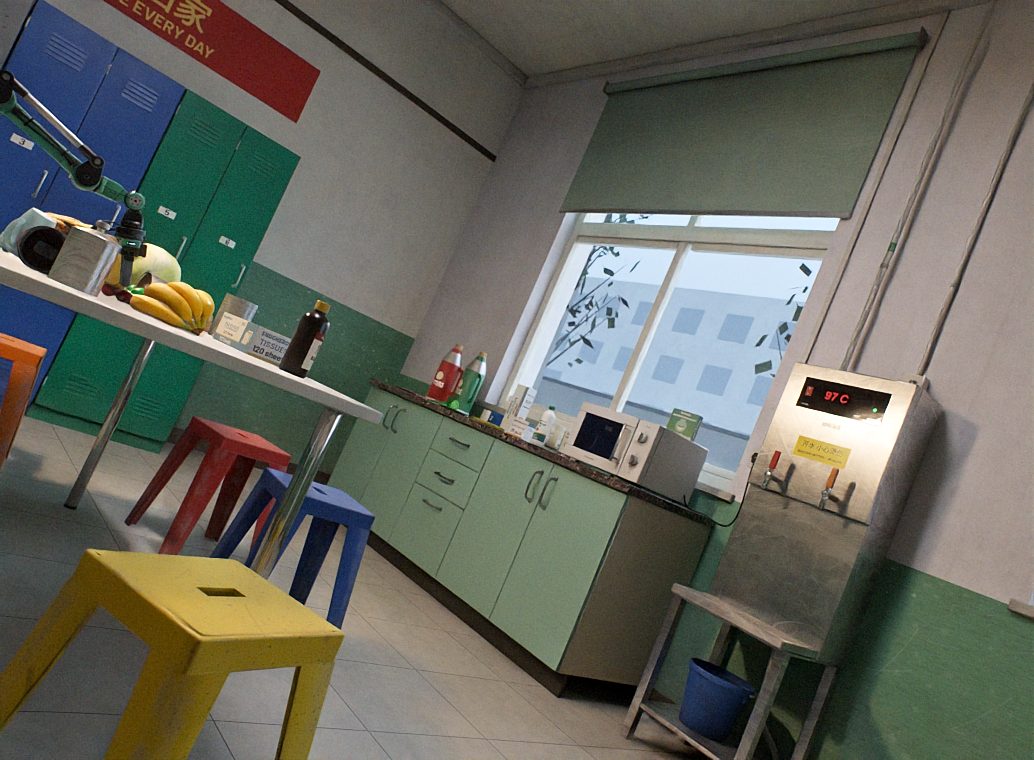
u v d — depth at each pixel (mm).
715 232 3875
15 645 1613
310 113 4659
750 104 3869
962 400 2654
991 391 2599
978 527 2478
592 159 4645
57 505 2586
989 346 2656
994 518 2456
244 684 1854
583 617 2770
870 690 2525
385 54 4875
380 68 4872
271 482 2202
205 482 2535
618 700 3063
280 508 1513
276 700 1840
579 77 5062
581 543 2864
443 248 5394
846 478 2587
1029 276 2649
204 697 937
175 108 3789
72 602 1023
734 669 2874
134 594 978
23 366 2629
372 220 5030
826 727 2578
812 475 2675
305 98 4620
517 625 2943
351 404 1490
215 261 4035
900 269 2992
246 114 4440
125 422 3921
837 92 3506
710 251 3889
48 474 2893
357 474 4171
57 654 1003
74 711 1464
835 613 2485
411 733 1969
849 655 2609
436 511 3558
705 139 4007
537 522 3067
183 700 911
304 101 4619
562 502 3009
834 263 3209
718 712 2539
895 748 2417
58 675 1563
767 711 2349
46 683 1519
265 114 4503
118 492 3040
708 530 3134
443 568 3374
